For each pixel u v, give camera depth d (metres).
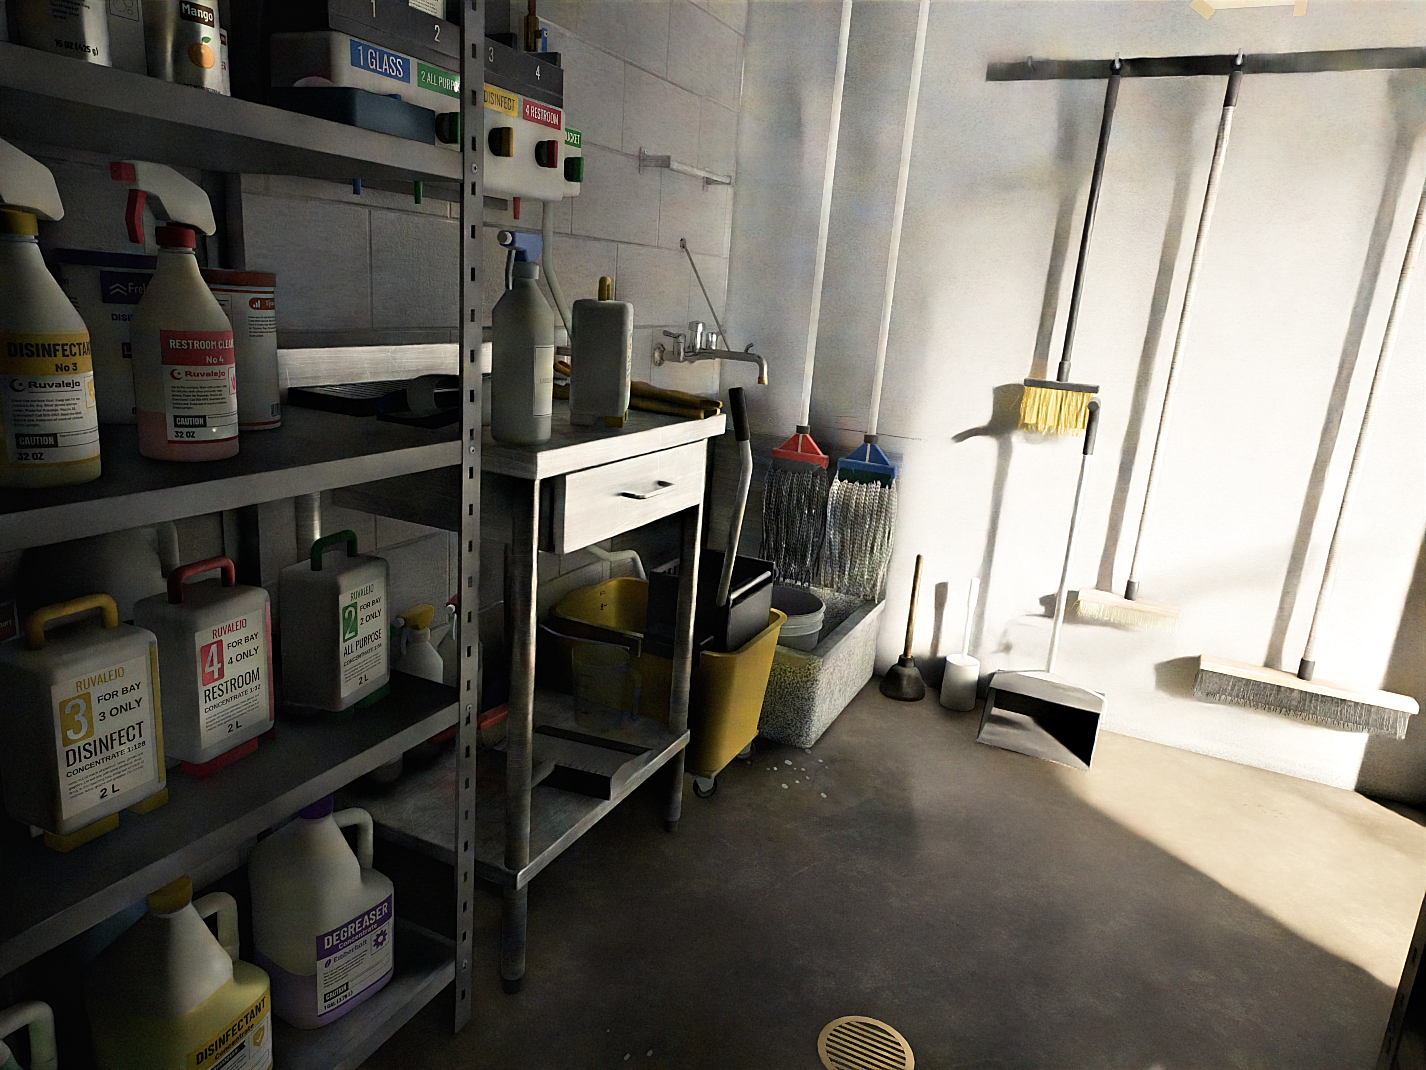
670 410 1.751
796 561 2.901
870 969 1.687
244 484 0.965
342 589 1.210
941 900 1.895
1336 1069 1.558
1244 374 2.408
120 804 0.998
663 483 1.652
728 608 2.044
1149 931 1.855
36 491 0.845
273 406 1.215
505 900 1.524
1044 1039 1.562
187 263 0.979
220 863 1.602
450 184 1.662
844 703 2.708
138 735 1.001
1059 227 2.522
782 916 1.808
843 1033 1.539
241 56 1.388
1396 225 2.225
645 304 2.530
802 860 1.989
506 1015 1.523
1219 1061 1.551
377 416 1.431
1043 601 2.727
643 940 1.714
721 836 2.052
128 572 1.158
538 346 1.329
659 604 2.118
